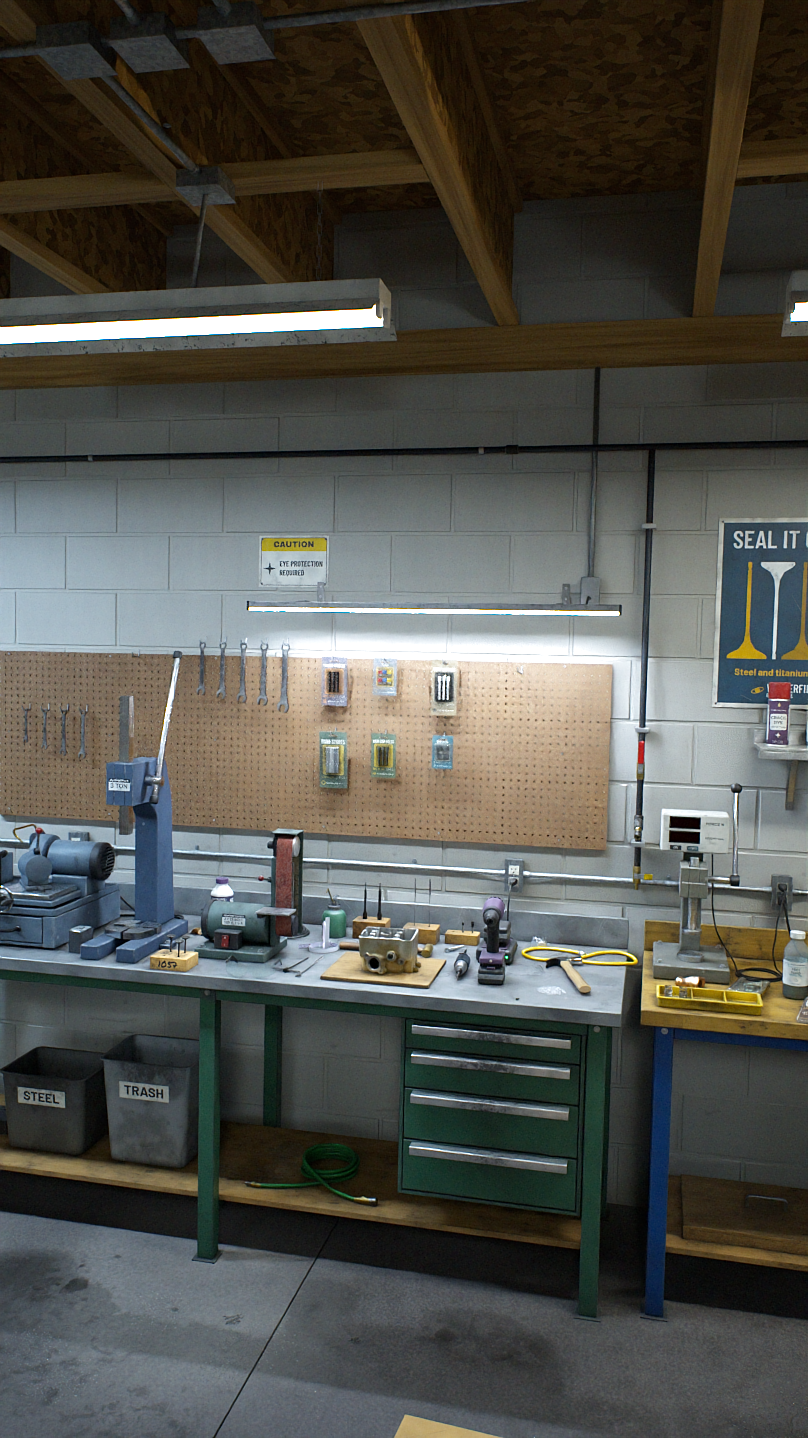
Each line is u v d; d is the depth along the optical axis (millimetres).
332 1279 3259
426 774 3781
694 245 3514
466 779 3751
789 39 2657
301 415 3837
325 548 3837
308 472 3841
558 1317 3095
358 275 3760
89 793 4067
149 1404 2702
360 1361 2884
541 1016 3034
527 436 3665
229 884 3992
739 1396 2778
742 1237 3149
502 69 2820
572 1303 3164
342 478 3813
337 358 3753
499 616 3719
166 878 3676
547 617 3683
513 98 2965
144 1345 2930
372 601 3814
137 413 3966
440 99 2438
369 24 1912
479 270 3115
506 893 3768
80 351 2830
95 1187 3785
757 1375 2862
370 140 3225
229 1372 2828
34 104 3025
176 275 3904
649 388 3569
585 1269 3088
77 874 3706
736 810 3419
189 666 3951
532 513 3675
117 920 3890
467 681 3731
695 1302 3182
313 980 3225
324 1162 3617
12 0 1865
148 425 3960
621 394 3590
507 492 3689
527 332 3607
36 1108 3636
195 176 2487
